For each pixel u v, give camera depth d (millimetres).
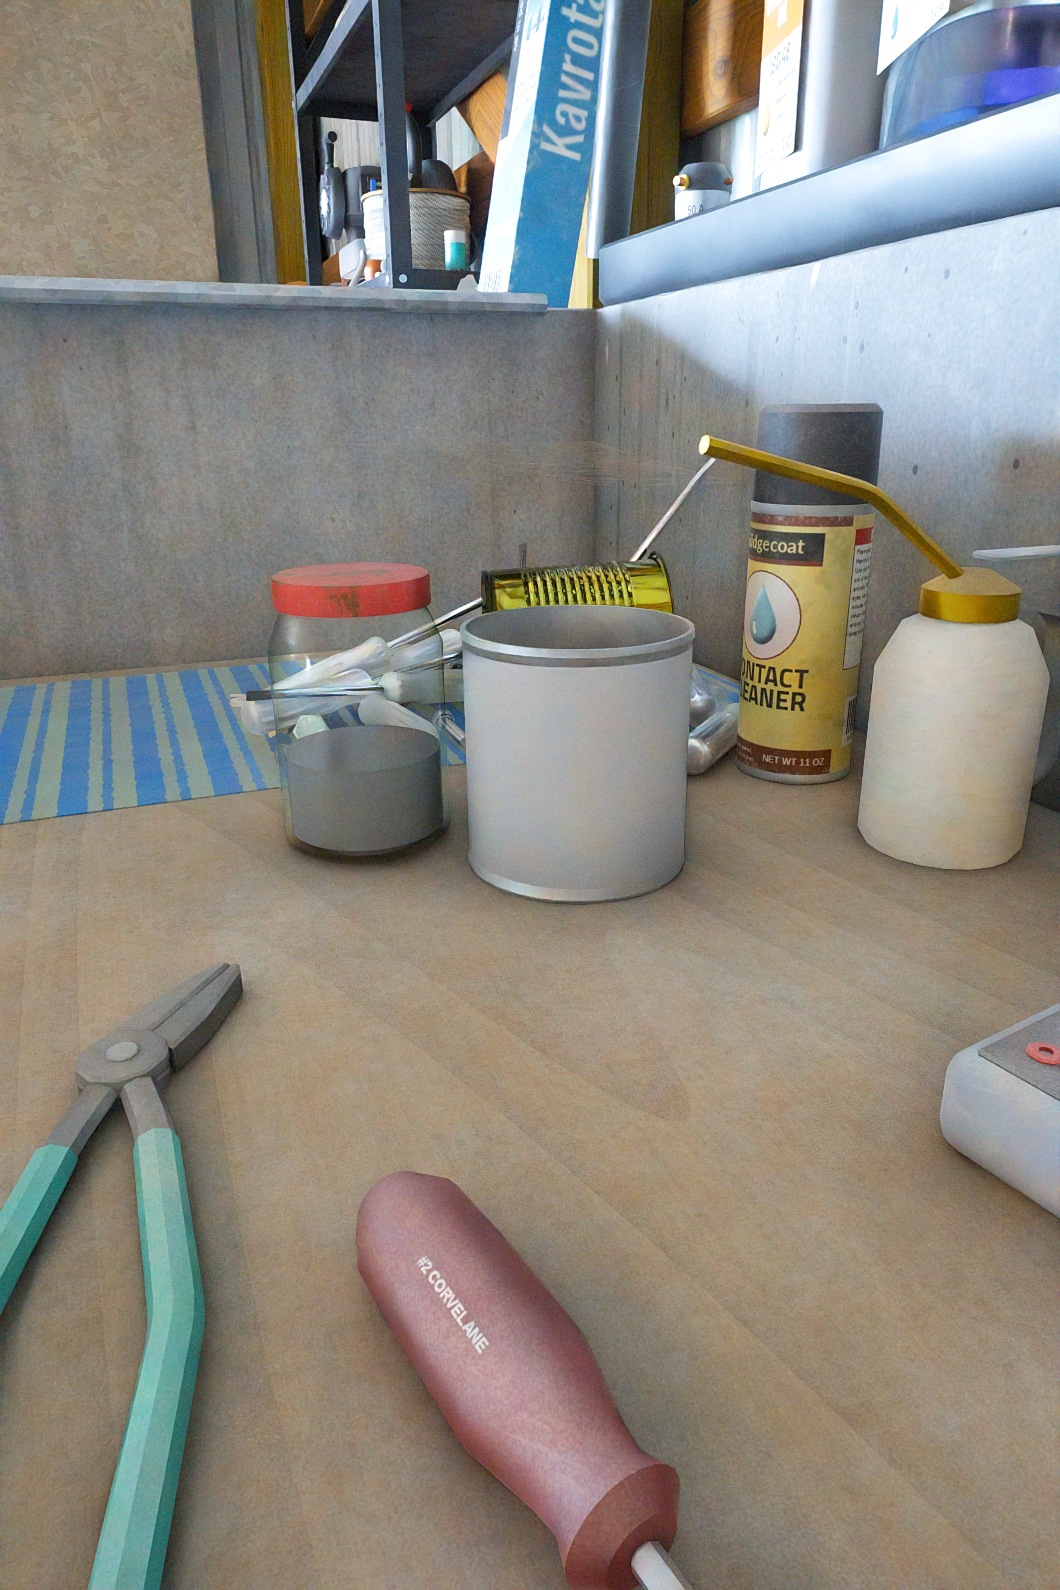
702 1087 317
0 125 3153
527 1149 291
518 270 1259
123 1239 260
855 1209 268
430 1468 203
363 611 433
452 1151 290
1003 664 435
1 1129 301
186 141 3343
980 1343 229
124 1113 307
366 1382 221
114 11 3168
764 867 469
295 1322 236
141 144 3301
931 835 461
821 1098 311
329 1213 268
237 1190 276
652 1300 241
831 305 648
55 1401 217
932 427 583
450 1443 208
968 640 437
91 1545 190
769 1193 273
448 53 1853
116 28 3183
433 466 940
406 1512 195
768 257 718
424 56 1868
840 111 725
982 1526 191
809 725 560
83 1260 254
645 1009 358
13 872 472
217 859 484
